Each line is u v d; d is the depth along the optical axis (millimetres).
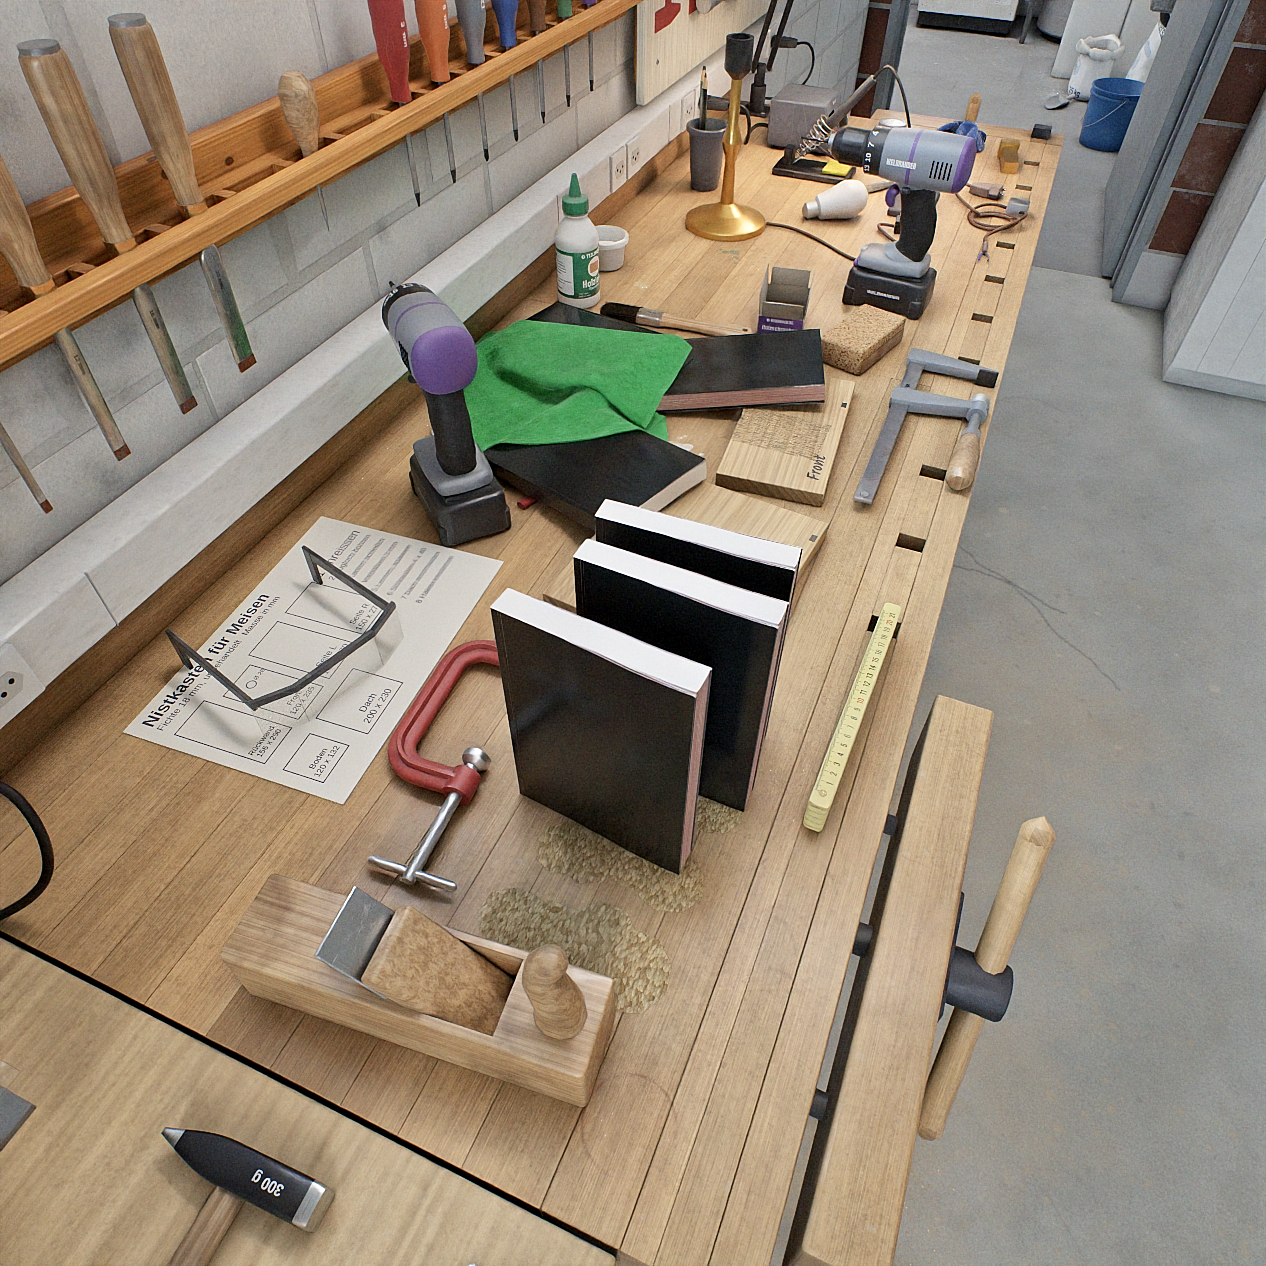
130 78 602
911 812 690
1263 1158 1306
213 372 806
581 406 1005
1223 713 1877
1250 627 2052
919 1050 569
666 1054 565
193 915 625
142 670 779
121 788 696
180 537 762
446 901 635
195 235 656
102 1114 538
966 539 2253
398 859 657
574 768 623
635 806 611
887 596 854
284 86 725
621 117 1426
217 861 654
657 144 1467
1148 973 1493
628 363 1055
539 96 1180
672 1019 580
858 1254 494
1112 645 2008
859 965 688
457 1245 495
